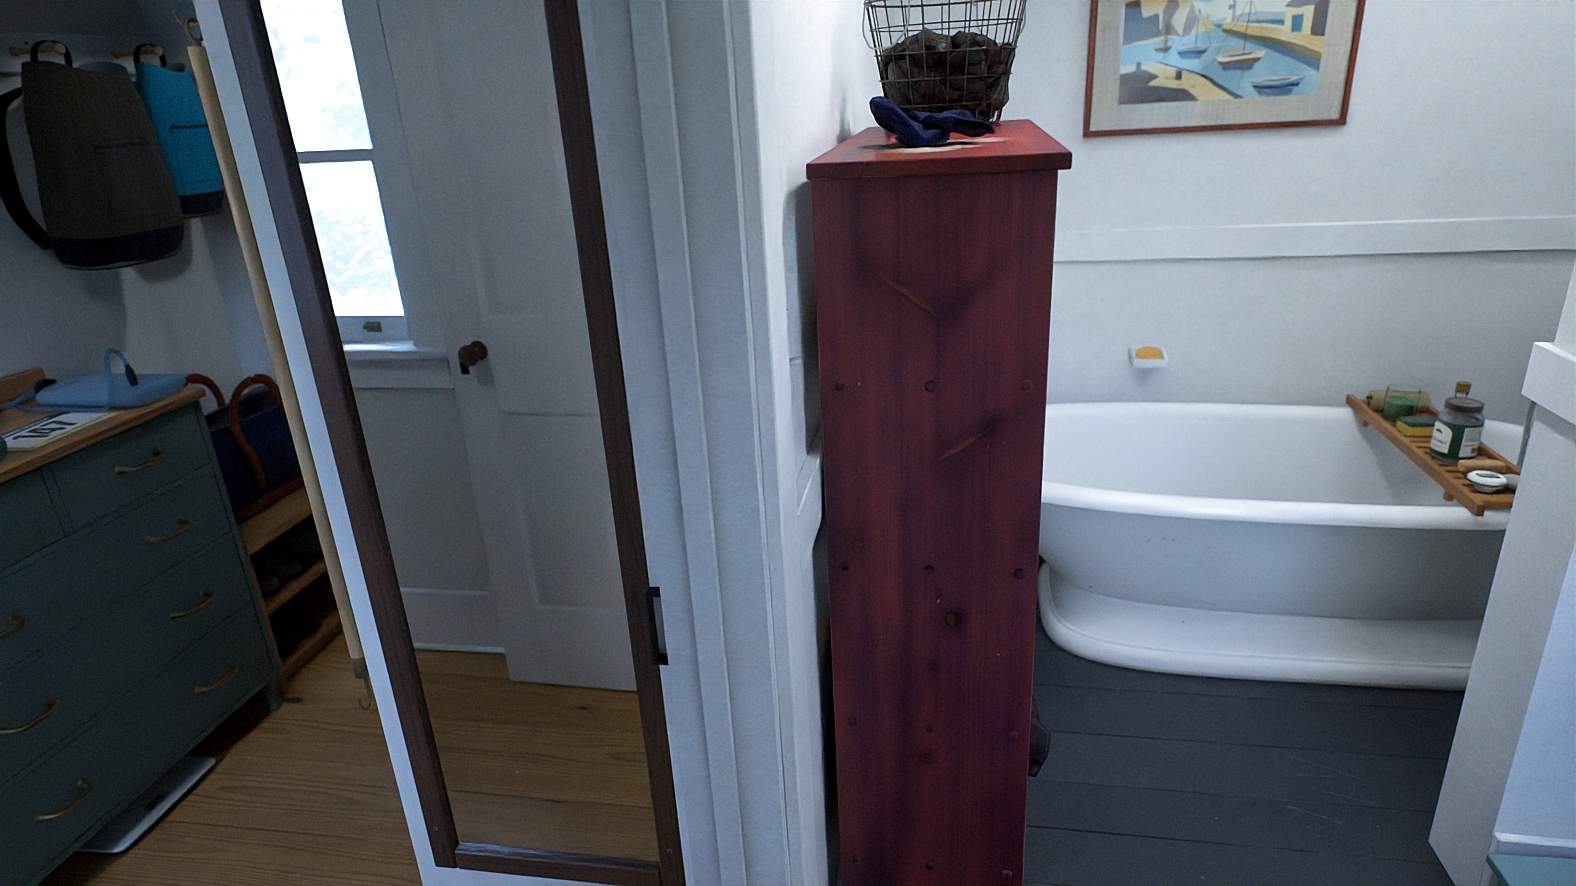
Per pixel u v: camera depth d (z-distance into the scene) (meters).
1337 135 2.605
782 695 1.074
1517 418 2.795
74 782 1.937
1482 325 2.718
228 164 1.079
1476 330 2.726
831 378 1.196
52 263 2.319
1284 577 2.316
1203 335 2.866
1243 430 2.804
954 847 1.443
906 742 1.386
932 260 1.119
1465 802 1.762
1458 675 2.314
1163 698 2.359
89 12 2.410
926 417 1.193
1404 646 2.349
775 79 1.015
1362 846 1.893
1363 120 2.580
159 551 2.129
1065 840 1.946
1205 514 2.204
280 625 2.742
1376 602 2.314
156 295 2.615
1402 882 1.807
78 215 2.171
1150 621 2.473
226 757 2.349
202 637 2.254
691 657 1.053
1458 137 2.556
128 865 2.031
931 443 1.205
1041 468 1.191
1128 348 2.920
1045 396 1.156
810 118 1.248
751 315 0.913
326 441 1.195
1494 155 2.557
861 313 1.158
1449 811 1.818
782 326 0.974
